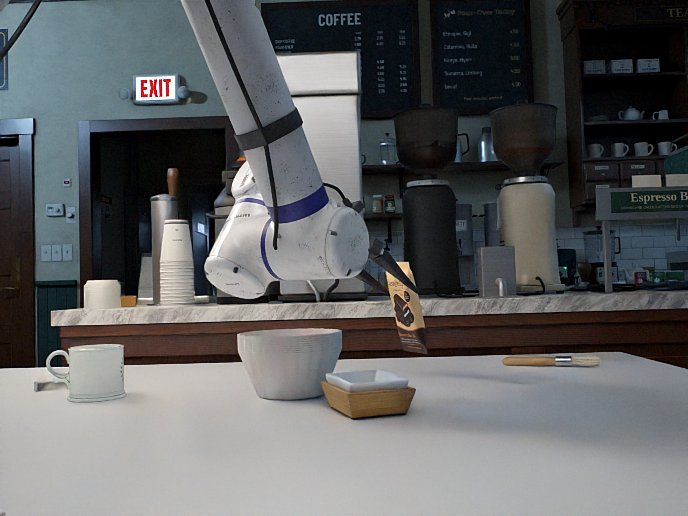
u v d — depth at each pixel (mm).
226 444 758
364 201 4473
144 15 4697
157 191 6652
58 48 4700
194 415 936
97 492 590
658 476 589
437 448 712
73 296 4613
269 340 1018
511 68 4585
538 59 4626
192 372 1417
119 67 4685
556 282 1970
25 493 592
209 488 593
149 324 1672
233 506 542
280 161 868
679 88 4392
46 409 1017
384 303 1658
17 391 1212
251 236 970
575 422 819
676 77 4371
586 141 4585
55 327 4606
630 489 555
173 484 608
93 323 1671
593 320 1649
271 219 933
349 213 920
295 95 1815
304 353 1018
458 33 4602
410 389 888
